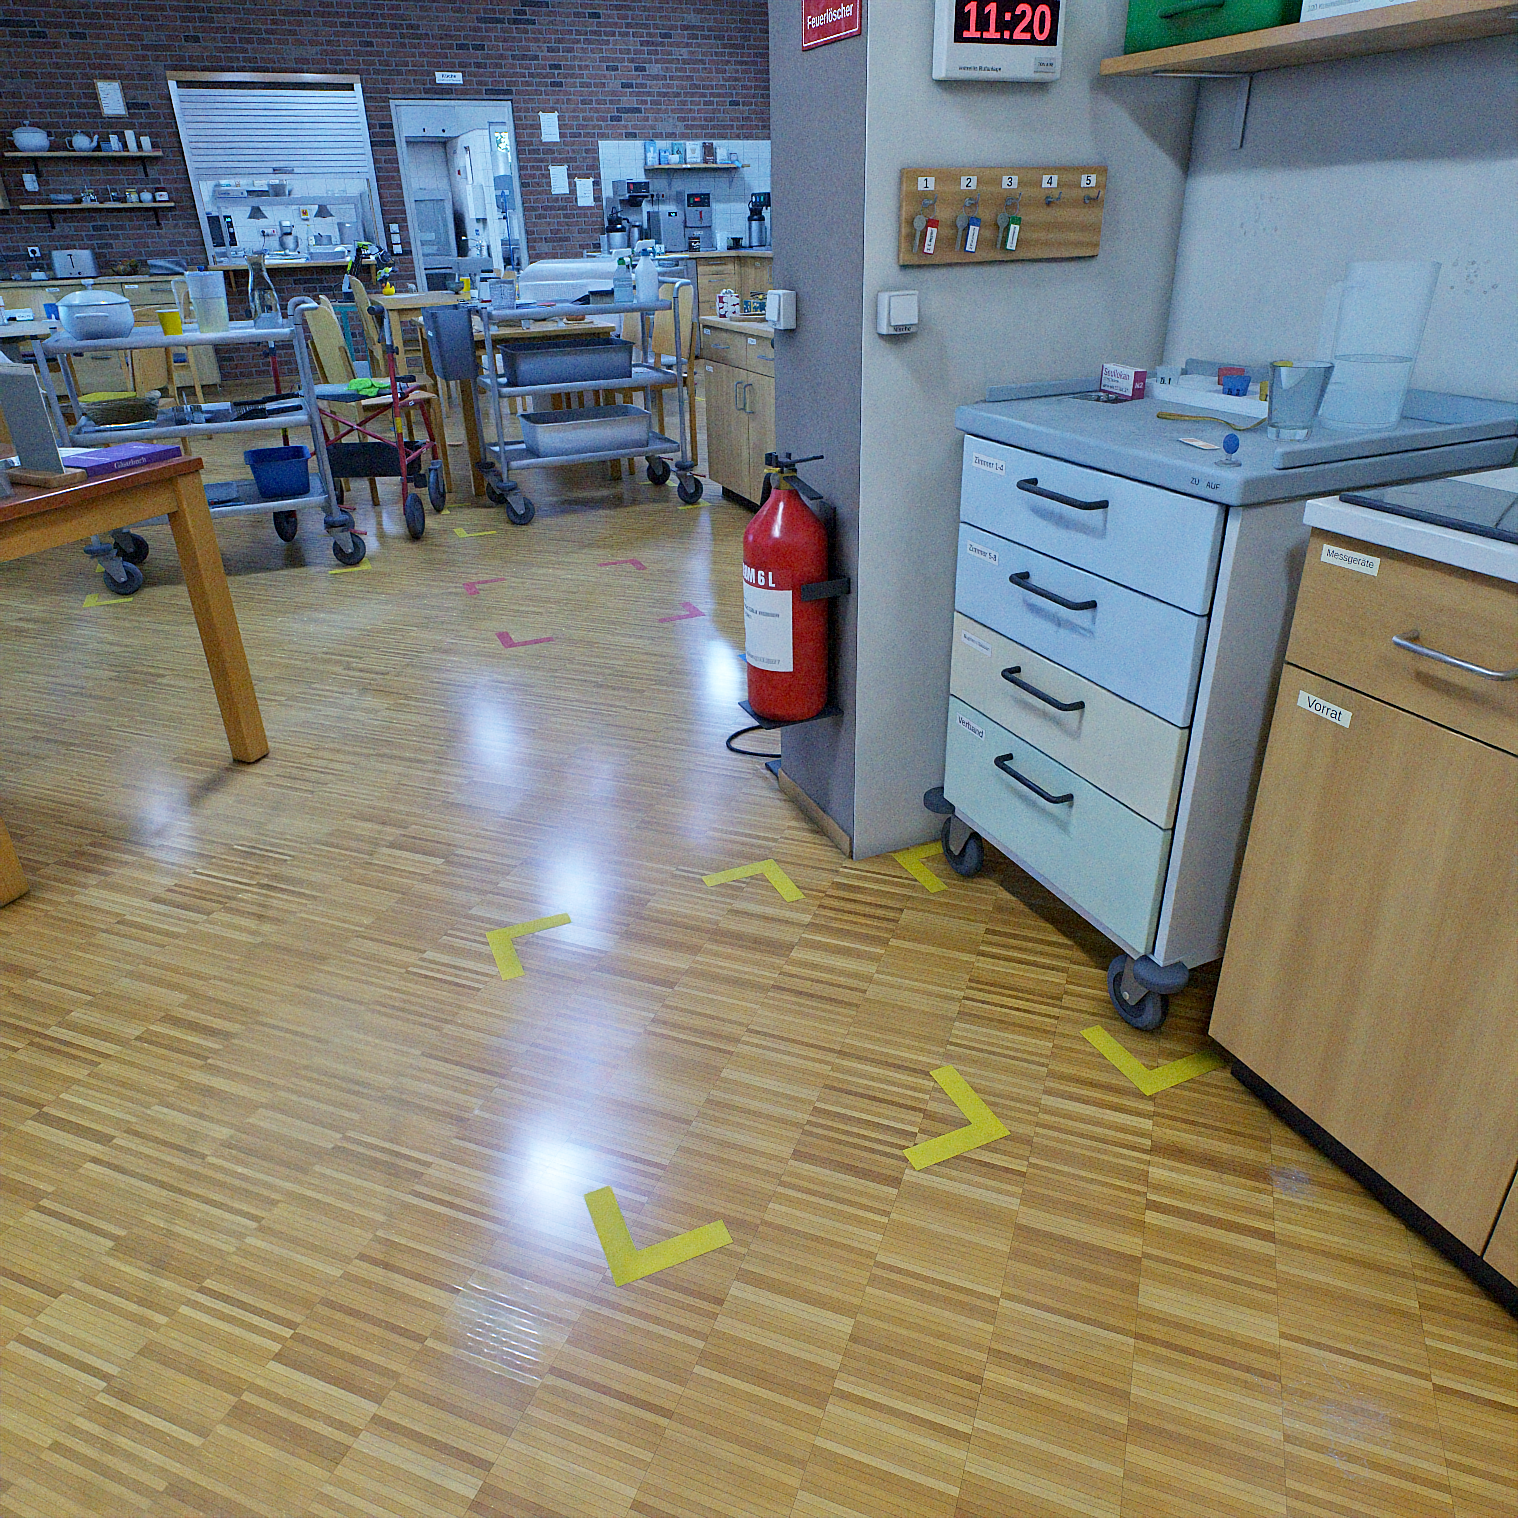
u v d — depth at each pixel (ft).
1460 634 3.742
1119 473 4.863
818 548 6.537
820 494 6.222
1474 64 4.817
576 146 31.129
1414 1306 4.359
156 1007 6.216
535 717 9.692
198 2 26.508
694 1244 4.699
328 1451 3.947
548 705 9.923
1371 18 4.406
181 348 27.871
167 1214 4.911
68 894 7.294
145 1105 5.524
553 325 17.400
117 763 9.060
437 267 39.689
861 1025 5.936
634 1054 5.774
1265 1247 4.620
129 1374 4.230
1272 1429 3.937
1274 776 4.616
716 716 9.618
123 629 12.080
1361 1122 4.561
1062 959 6.412
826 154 5.907
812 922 6.804
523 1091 5.549
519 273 39.578
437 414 17.144
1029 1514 3.701
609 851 7.621
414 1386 4.159
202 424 12.779
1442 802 3.931
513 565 13.942
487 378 16.225
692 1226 4.785
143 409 13.291
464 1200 4.942
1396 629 3.960
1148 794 5.115
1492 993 3.902
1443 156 5.016
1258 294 6.074
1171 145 6.232
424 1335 4.348
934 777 7.426
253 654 11.281
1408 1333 4.256
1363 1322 4.302
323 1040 5.931
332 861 7.590
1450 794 3.896
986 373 6.336
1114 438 4.972
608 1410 4.058
